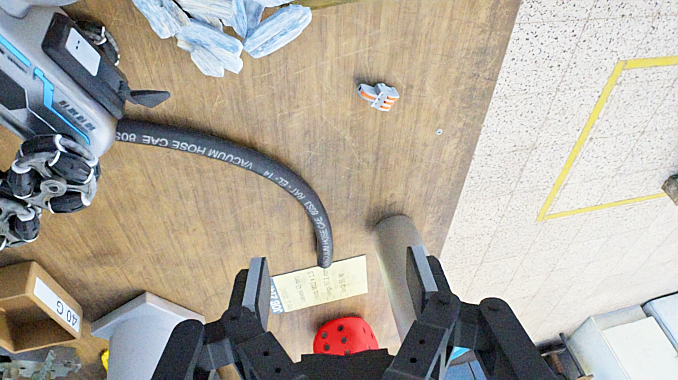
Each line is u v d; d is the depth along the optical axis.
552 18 1.485
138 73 0.366
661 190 2.537
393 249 0.554
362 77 0.422
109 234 0.497
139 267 0.552
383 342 0.897
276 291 0.659
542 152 2.010
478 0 0.388
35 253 0.491
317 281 0.664
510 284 2.968
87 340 0.650
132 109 0.390
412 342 0.158
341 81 0.420
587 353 3.982
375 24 0.384
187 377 0.157
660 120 2.040
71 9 0.316
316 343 0.749
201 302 0.641
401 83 0.437
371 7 0.372
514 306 3.272
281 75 0.401
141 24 0.337
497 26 0.412
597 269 3.155
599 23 1.543
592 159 2.142
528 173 2.103
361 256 0.641
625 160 2.216
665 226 2.915
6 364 0.600
